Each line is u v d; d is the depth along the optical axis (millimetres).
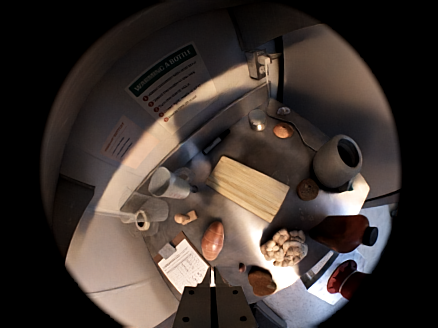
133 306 139
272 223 296
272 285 209
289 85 352
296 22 57
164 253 349
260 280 221
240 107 398
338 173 187
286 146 353
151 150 343
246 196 338
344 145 197
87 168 207
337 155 178
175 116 310
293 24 66
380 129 96
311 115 369
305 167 311
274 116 403
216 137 453
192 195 406
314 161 280
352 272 140
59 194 105
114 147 245
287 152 346
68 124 74
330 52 101
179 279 305
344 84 143
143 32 61
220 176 385
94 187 255
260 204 318
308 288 257
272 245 240
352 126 208
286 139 360
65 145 110
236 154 403
